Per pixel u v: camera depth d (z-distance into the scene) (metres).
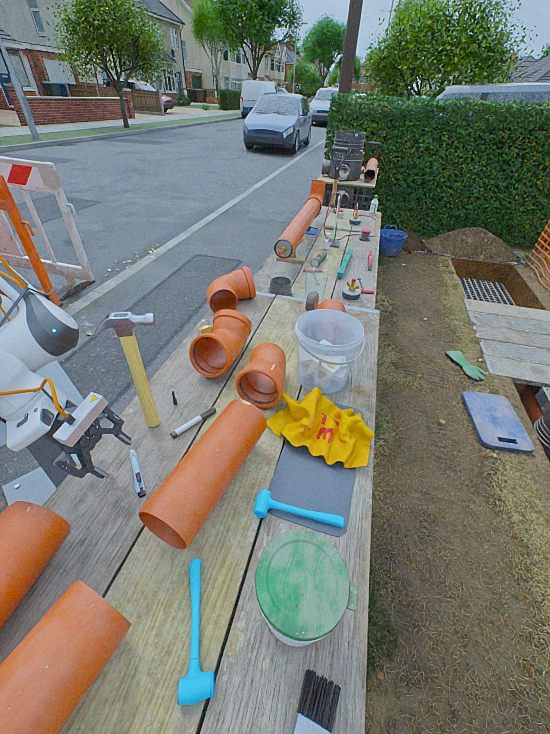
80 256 2.713
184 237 4.163
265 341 1.176
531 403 2.509
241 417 0.726
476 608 1.254
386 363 2.367
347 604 0.478
